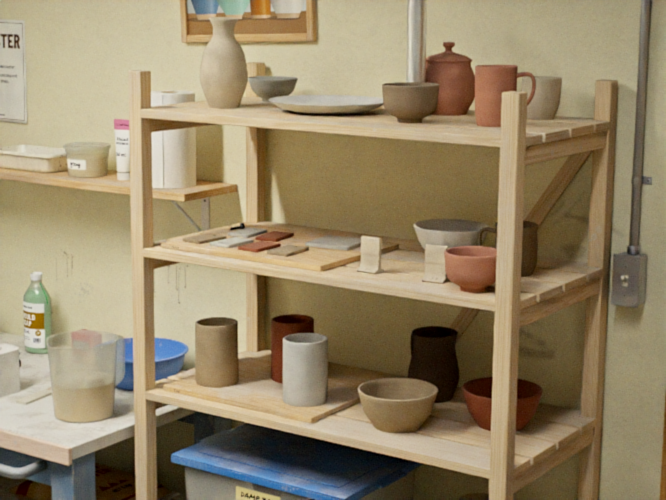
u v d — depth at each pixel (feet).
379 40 10.172
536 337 9.805
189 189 10.813
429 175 10.103
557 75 9.416
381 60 10.187
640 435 9.466
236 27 10.864
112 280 12.069
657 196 9.142
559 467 9.857
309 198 10.743
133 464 12.259
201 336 9.924
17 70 12.338
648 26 8.953
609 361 9.514
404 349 10.453
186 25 11.116
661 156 9.086
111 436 10.110
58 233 12.358
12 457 10.306
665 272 9.190
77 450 9.828
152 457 10.139
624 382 9.475
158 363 10.956
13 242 12.706
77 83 11.953
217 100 9.690
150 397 9.969
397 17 10.056
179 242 9.824
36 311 12.101
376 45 10.192
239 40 10.832
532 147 8.212
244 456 10.017
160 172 10.823
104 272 12.109
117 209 11.909
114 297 12.086
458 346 10.180
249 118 9.088
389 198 10.327
